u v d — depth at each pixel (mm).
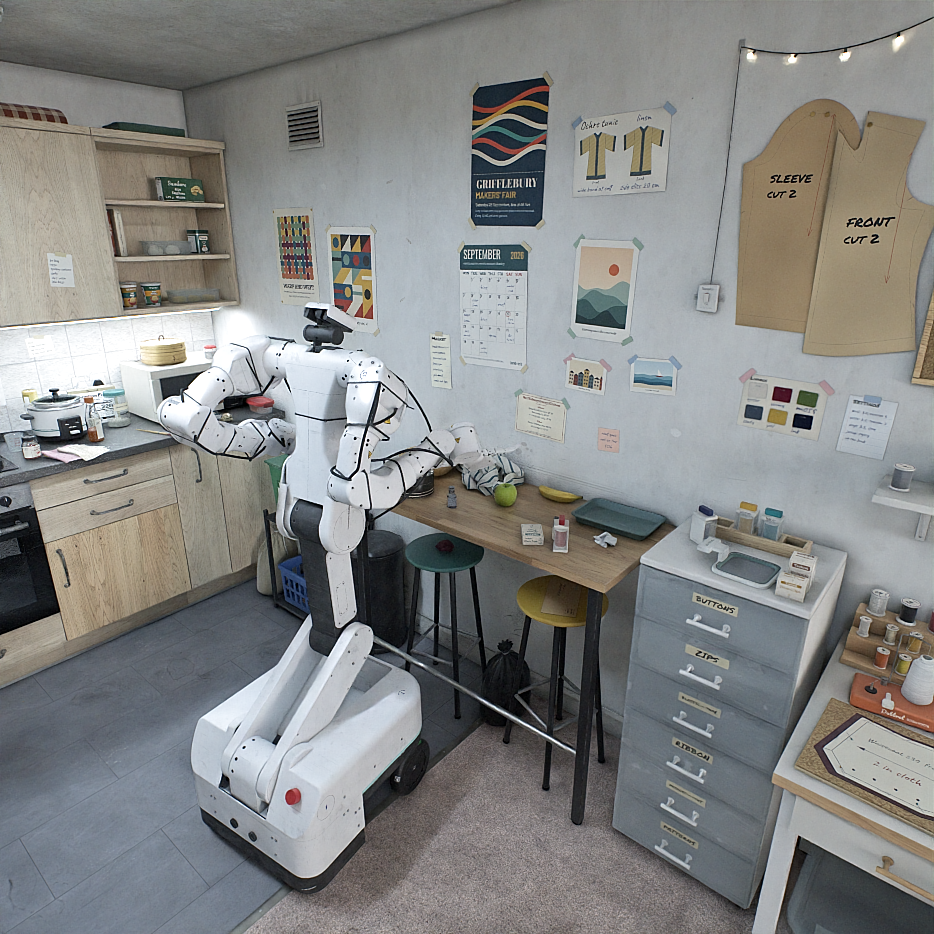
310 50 2444
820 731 1380
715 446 1880
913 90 1393
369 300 2670
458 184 2231
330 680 1903
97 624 2829
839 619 1779
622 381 2020
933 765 1289
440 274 2388
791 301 1650
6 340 2822
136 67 2701
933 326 1465
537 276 2121
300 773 1751
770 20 1527
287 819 1732
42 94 2733
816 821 1266
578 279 2025
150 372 2942
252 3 1943
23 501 2480
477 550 2423
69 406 2752
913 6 1358
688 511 1988
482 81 2067
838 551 1704
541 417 2255
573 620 1987
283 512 1851
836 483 1694
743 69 1589
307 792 1720
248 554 3356
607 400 2071
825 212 1550
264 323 3208
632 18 1725
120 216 2870
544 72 1924
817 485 1726
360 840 1904
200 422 1674
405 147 2340
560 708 2451
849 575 1732
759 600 1498
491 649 2739
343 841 1824
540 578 2228
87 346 3075
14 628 2555
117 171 2998
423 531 2828
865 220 1502
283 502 1849
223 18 2080
